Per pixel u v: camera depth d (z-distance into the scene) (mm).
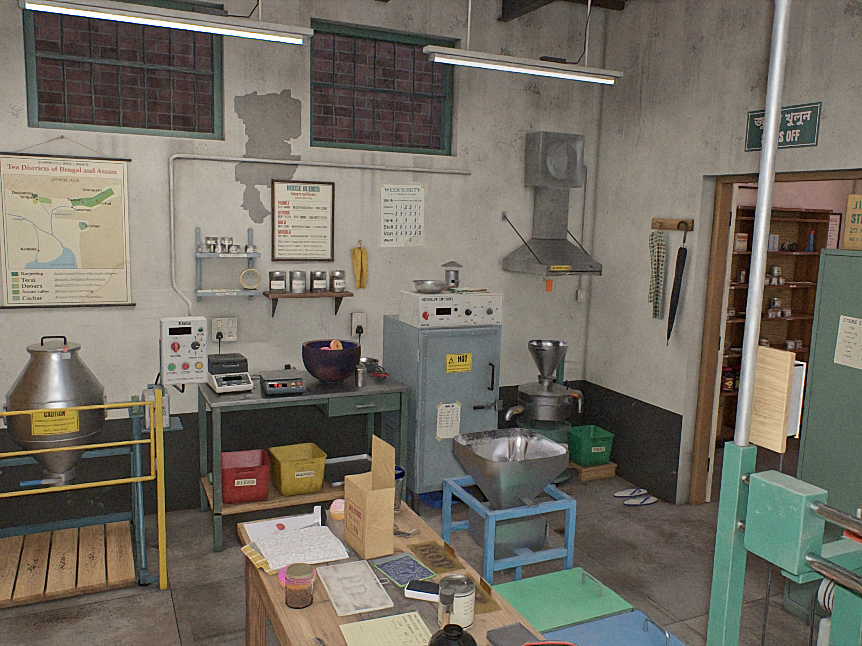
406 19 4530
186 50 5351
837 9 3557
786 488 1208
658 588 3617
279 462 4039
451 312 4265
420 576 2043
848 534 1381
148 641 3047
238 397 3851
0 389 3881
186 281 4203
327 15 4322
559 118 5103
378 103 6026
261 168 4287
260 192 4307
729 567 1335
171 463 4317
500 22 4804
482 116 4848
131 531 4067
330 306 4593
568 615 2184
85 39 5068
